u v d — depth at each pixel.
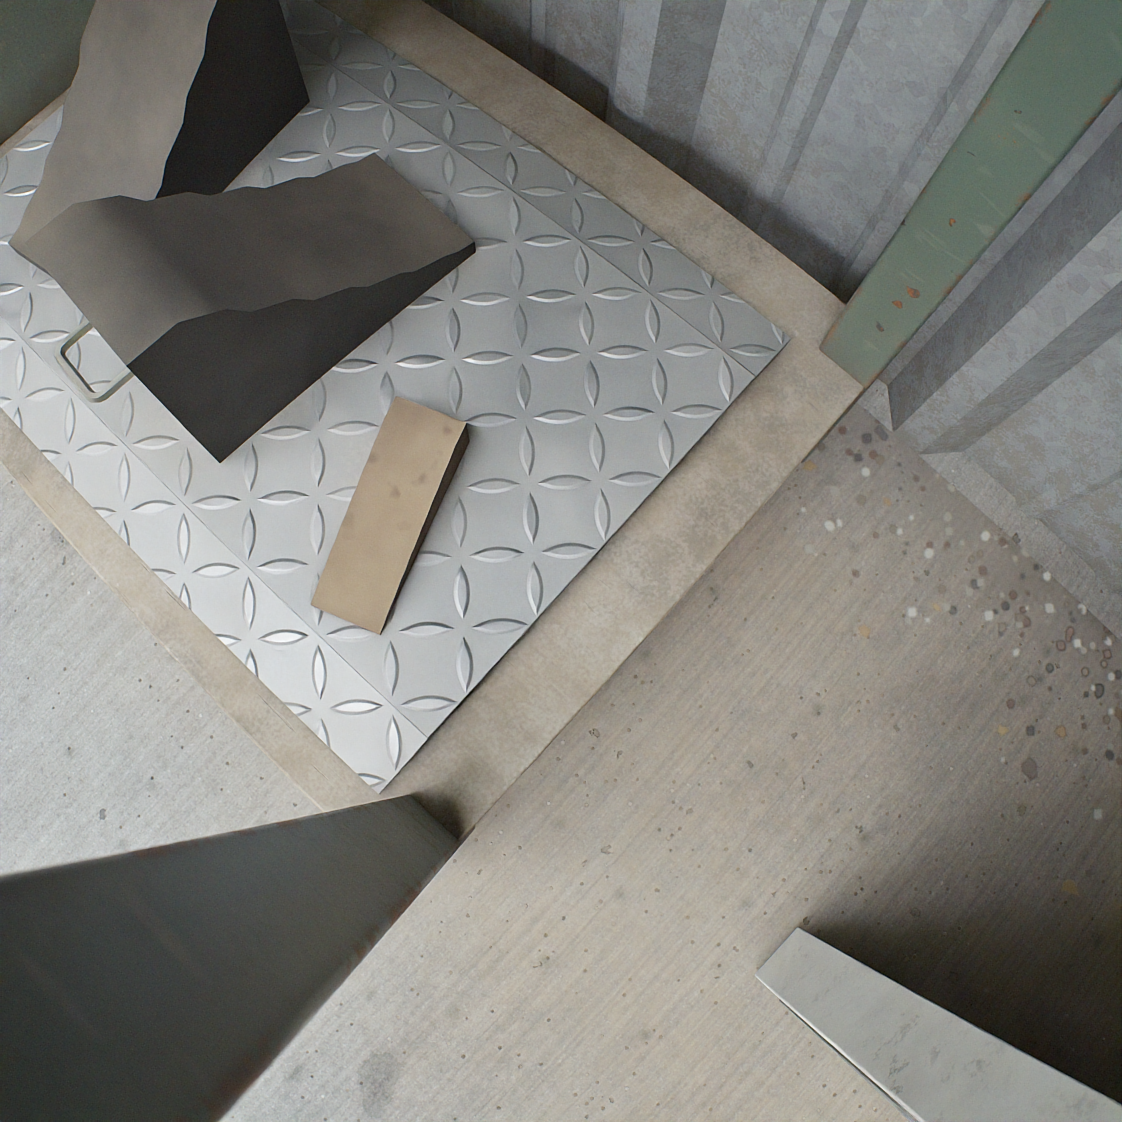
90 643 0.617
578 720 0.609
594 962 0.571
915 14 0.397
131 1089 0.079
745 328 0.519
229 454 0.493
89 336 0.511
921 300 0.421
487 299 0.517
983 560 0.637
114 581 0.485
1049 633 0.625
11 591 0.625
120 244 0.383
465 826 0.457
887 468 0.653
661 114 0.579
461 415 0.500
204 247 0.418
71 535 0.491
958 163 0.338
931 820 0.593
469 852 0.588
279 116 0.535
